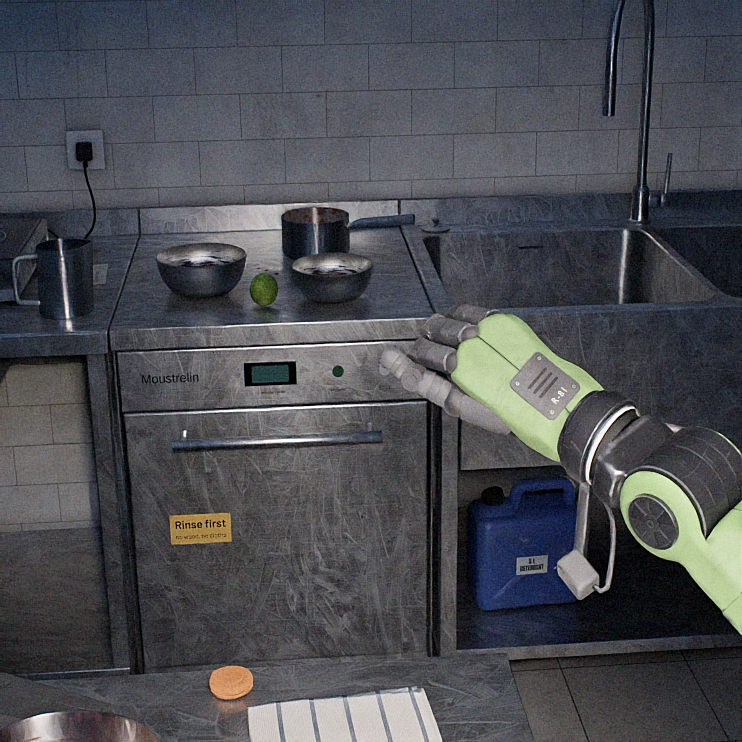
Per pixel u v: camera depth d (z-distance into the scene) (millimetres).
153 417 2446
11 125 2914
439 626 2661
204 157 2976
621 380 2498
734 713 2813
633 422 870
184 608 2583
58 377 3116
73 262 2403
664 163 3078
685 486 808
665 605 2837
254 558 2561
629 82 3007
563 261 3020
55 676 2625
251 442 2415
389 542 2576
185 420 2454
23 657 2674
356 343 2430
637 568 2989
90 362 2418
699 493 810
